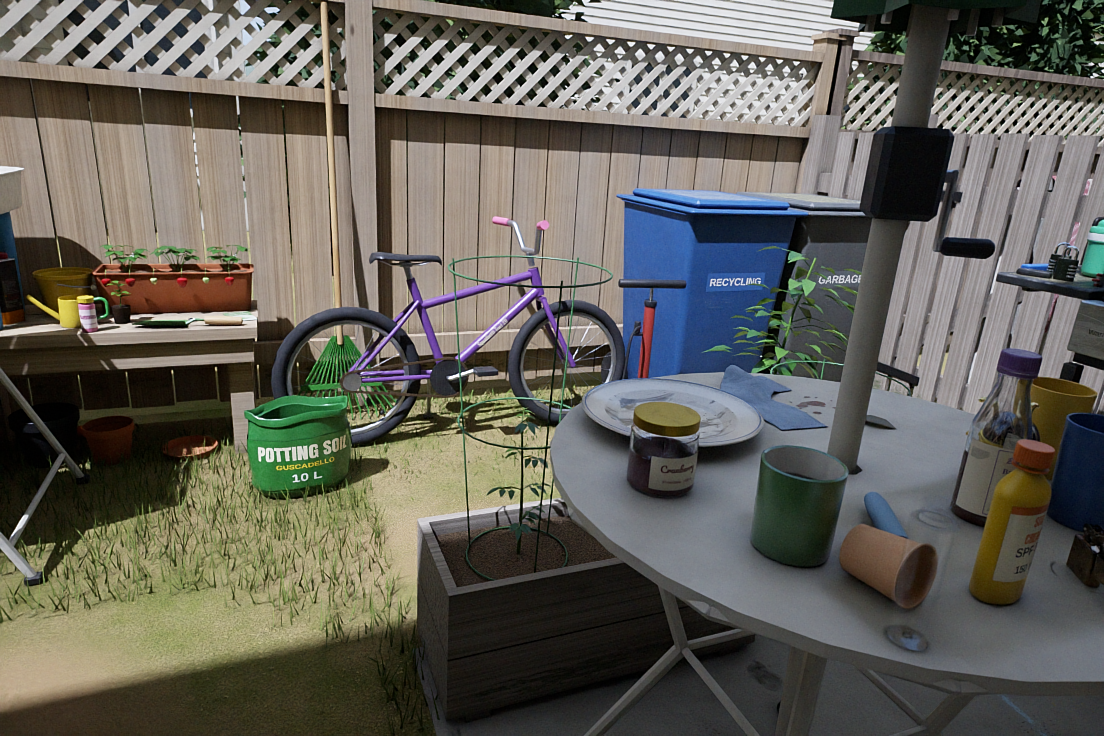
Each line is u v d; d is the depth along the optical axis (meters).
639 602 1.450
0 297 2.108
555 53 2.806
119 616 1.614
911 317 2.877
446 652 1.315
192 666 1.480
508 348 3.087
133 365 2.187
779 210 2.653
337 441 2.170
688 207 2.548
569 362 2.730
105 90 2.313
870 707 1.481
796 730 0.788
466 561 1.439
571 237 3.084
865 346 0.855
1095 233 1.797
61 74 2.229
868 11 0.748
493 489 1.395
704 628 1.546
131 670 1.462
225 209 2.543
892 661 0.572
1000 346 2.540
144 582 1.734
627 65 10.628
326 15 2.447
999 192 2.511
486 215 2.909
